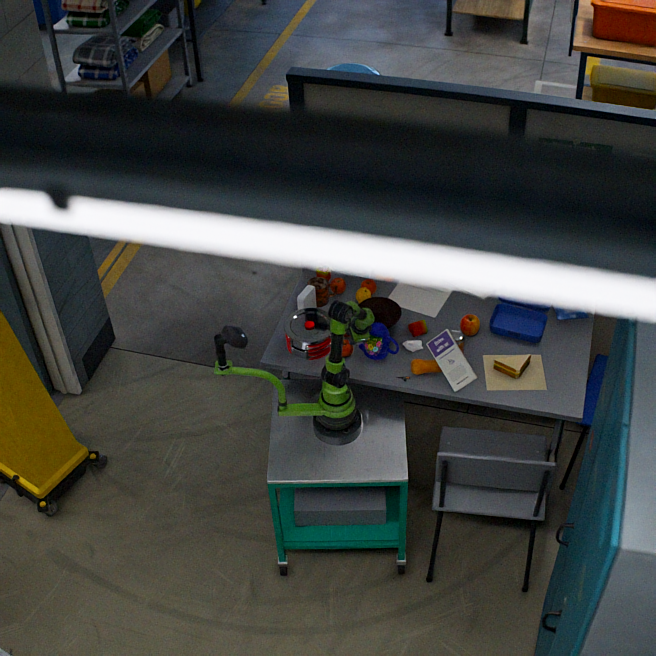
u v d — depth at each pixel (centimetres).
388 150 67.7
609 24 500.6
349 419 324.8
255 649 336.3
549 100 329.9
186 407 428.7
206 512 384.3
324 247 72.9
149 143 73.5
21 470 377.5
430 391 331.5
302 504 346.8
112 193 74.8
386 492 361.7
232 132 70.5
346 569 361.3
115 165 75.0
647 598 165.6
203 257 510.3
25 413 358.4
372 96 349.4
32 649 337.0
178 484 395.6
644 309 68.4
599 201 65.4
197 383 439.8
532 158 65.9
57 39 735.9
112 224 77.7
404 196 69.9
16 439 363.0
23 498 391.7
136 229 77.3
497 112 338.8
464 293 369.7
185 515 383.4
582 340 347.2
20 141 77.1
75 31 545.7
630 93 552.5
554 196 66.3
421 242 69.4
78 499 390.9
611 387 219.4
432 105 344.7
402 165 68.3
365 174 69.8
